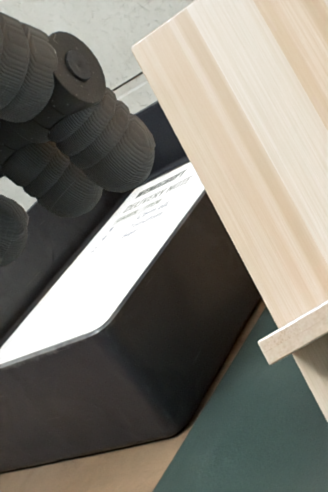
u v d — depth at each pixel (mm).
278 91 292
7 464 431
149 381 352
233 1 297
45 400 385
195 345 374
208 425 347
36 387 382
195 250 391
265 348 262
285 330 260
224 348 387
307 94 289
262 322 391
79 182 175
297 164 290
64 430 391
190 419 362
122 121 159
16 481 423
